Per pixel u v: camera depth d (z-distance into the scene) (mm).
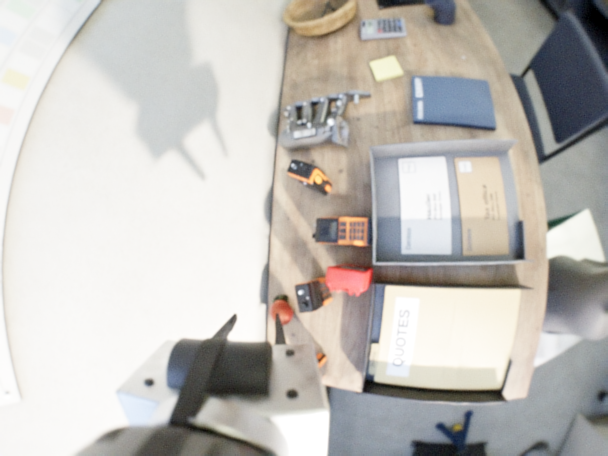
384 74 500
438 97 429
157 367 98
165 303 322
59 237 175
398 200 469
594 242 320
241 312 506
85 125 193
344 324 493
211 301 421
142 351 269
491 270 368
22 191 128
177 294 347
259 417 72
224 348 102
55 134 157
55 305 162
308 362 117
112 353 223
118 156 247
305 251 555
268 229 623
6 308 104
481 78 393
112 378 213
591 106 233
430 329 400
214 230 436
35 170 141
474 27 392
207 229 418
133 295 270
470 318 366
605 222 567
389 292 448
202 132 394
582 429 370
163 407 65
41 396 112
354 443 1063
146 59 254
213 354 95
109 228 241
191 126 367
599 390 416
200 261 400
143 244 292
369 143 514
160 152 313
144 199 293
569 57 249
